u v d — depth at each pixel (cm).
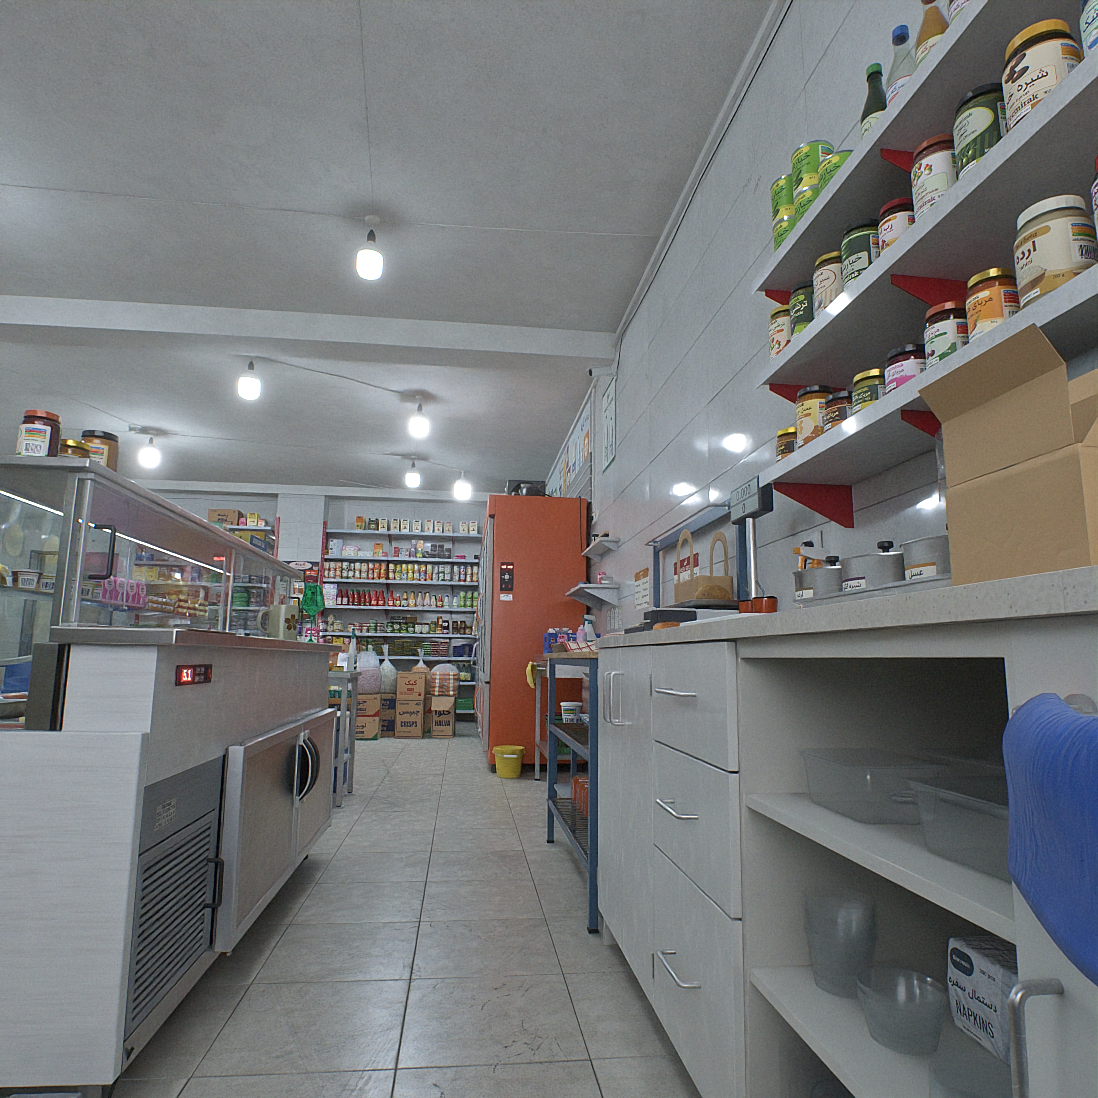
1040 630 52.3
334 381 561.4
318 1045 146.5
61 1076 114.2
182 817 143.3
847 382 174.3
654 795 149.0
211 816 159.8
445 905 232.3
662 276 356.5
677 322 328.1
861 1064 77.9
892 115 120.4
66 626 125.2
